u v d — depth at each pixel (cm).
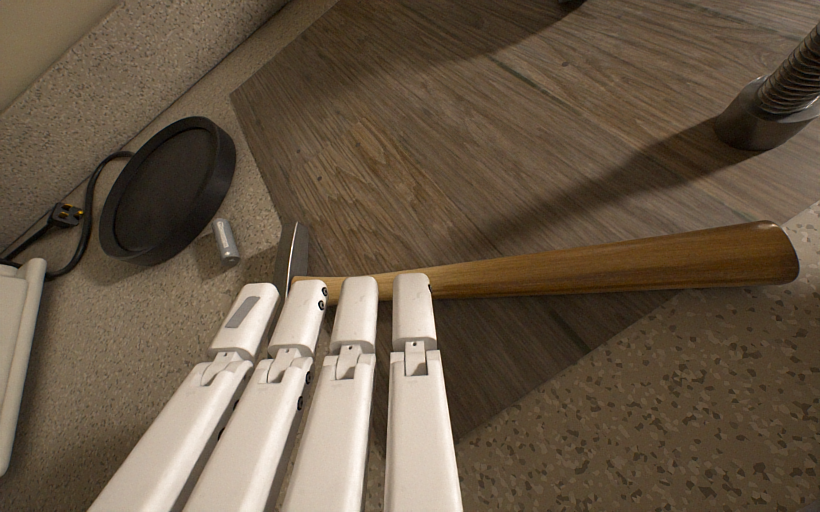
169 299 27.0
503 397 14.7
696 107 16.3
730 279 12.0
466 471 14.3
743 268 11.8
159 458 6.3
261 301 10.3
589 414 13.4
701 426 12.0
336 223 22.8
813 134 14.0
